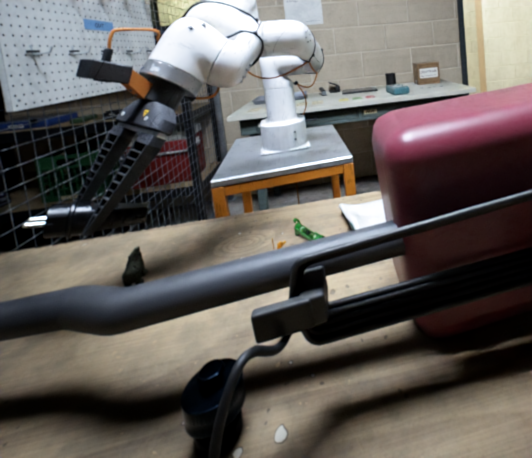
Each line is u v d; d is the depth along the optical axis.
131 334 0.378
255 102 2.219
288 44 0.711
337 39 2.609
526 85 0.421
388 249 0.313
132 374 0.329
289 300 0.254
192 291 0.286
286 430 0.268
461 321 0.318
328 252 0.262
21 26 0.871
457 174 0.306
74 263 0.529
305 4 2.546
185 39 0.466
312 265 0.302
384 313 0.280
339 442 0.256
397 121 0.352
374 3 2.640
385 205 0.379
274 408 0.285
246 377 0.315
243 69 0.505
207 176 2.208
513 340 0.328
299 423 0.272
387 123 0.362
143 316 0.278
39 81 0.908
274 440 0.262
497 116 0.323
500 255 0.314
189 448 0.261
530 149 0.317
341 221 0.585
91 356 0.354
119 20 1.297
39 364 0.350
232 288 0.290
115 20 1.272
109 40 0.420
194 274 0.298
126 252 0.547
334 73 2.624
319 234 0.526
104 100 2.351
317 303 0.254
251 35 0.552
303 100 2.238
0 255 0.573
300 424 0.271
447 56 2.781
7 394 0.320
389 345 0.335
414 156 0.300
